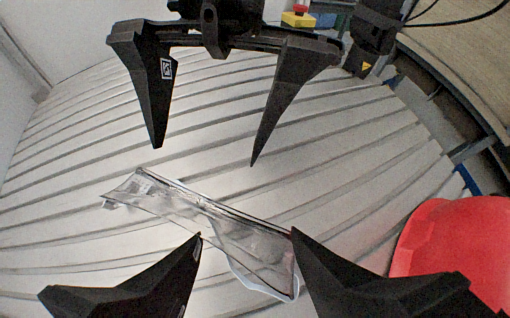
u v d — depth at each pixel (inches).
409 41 21.15
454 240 3.02
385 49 8.37
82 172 7.47
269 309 4.55
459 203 3.85
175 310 2.22
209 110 9.46
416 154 7.51
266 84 10.62
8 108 8.06
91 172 7.48
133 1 11.30
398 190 6.96
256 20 3.59
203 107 9.92
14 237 4.99
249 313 4.62
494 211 2.24
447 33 14.39
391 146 7.87
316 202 7.00
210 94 10.22
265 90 10.39
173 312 2.16
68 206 6.40
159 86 4.36
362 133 8.39
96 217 6.22
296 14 13.40
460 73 14.87
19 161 8.00
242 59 12.52
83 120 9.95
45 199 6.94
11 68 8.07
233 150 8.01
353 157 7.60
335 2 27.06
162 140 4.79
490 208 2.44
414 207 5.96
